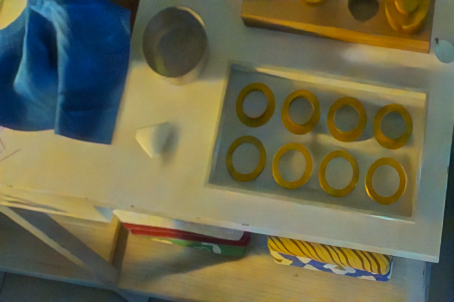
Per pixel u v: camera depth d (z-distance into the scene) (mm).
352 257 1569
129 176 1033
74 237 1454
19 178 1033
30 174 1035
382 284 1662
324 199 1019
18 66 1071
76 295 1868
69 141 1047
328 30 1063
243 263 1677
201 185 1028
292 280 1666
